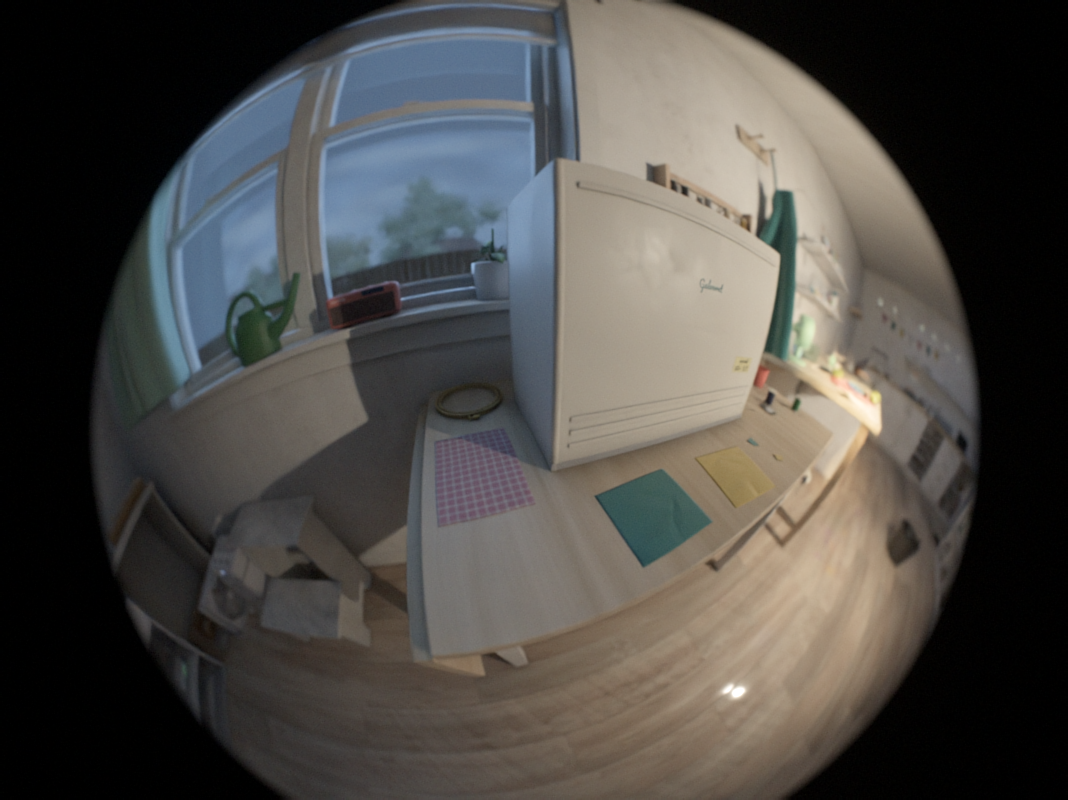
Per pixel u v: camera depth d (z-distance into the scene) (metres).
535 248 0.239
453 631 0.173
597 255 0.206
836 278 0.678
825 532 0.780
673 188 0.403
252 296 0.288
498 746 0.355
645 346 0.280
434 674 0.556
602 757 0.303
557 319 0.233
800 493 1.068
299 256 0.347
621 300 0.239
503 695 0.518
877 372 1.169
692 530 0.250
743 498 0.276
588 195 0.168
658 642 0.635
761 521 0.621
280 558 0.583
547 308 0.247
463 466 0.352
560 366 0.262
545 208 0.189
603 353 0.269
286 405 0.458
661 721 0.378
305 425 0.507
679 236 0.208
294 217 0.280
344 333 0.412
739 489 0.291
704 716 0.340
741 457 0.346
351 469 0.624
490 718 0.443
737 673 0.433
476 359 0.582
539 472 0.343
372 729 0.310
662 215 0.191
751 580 0.739
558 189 0.160
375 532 0.787
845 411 0.907
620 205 0.179
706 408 0.387
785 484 0.284
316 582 0.560
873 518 0.650
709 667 0.498
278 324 0.356
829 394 0.553
